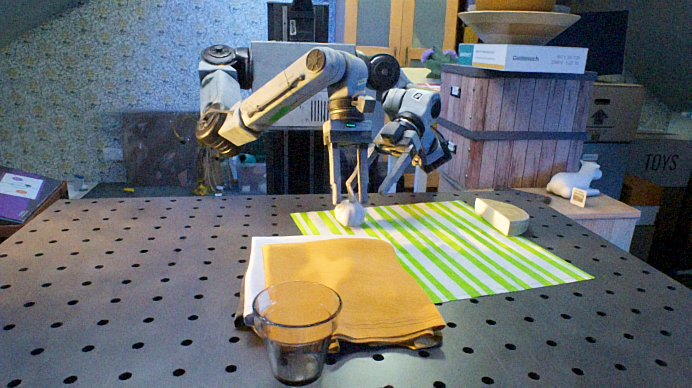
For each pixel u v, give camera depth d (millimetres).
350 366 488
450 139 1668
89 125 3658
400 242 799
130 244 756
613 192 2501
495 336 547
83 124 3649
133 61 3562
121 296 603
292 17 1138
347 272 605
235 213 908
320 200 1001
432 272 696
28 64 3452
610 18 2354
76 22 3415
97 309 572
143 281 642
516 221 829
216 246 760
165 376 462
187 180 3773
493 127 1489
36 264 677
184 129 3695
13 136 3594
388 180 862
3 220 2047
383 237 817
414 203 1003
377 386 460
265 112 854
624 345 537
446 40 3378
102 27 3453
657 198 2519
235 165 3884
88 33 3451
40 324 537
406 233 838
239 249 752
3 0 2633
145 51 3553
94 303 584
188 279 652
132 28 3488
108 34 3475
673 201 2946
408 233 837
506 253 770
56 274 651
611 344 538
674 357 517
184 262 702
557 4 1363
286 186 1397
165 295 609
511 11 1339
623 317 594
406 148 896
